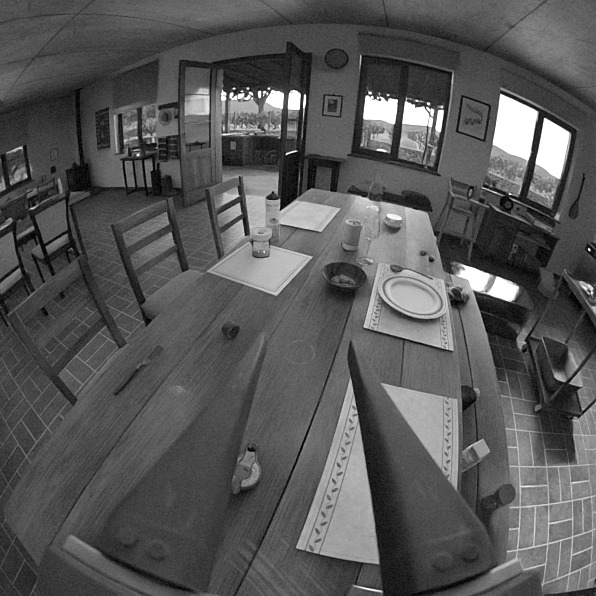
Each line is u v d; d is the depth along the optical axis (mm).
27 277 1441
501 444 739
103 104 3679
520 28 856
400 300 888
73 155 4607
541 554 485
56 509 255
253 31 2466
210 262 2482
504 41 1252
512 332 1822
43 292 617
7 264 1200
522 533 649
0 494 466
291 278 969
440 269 1118
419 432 515
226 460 62
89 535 246
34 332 1501
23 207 2063
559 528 561
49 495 272
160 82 3226
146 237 1193
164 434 476
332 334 760
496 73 1871
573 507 623
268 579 269
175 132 3765
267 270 1001
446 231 2828
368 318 816
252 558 300
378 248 1220
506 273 2843
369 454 76
